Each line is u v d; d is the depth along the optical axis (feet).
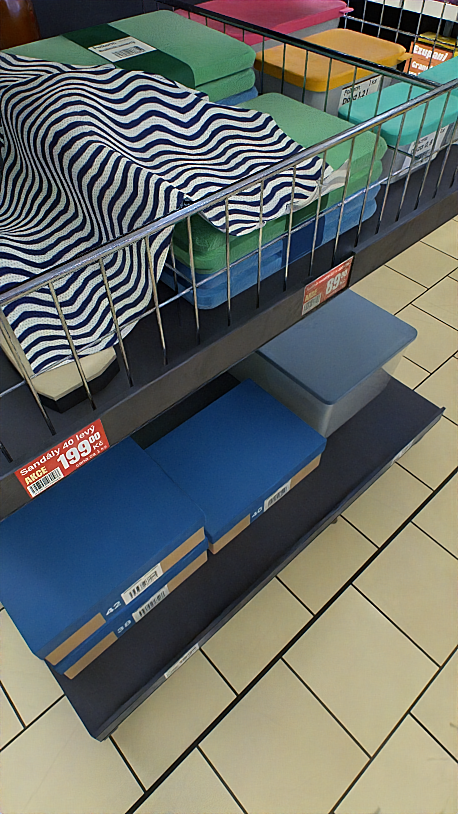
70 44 1.805
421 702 3.011
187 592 2.976
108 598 2.395
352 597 3.399
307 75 2.039
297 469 3.206
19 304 1.389
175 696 3.044
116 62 1.716
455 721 2.950
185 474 3.118
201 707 3.006
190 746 2.886
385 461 3.473
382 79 1.670
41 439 1.264
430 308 5.226
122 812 2.705
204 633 2.787
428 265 5.683
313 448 3.229
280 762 2.835
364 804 2.716
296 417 3.386
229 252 1.430
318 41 2.317
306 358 3.356
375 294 5.375
